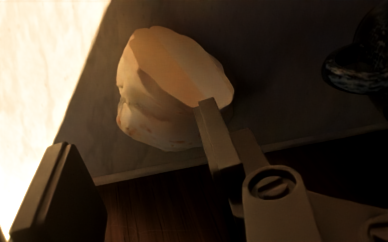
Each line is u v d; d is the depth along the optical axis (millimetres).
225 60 170
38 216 83
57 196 91
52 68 151
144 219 161
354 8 174
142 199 172
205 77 142
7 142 162
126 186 180
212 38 163
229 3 157
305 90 190
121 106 151
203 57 152
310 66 184
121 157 181
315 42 178
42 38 144
